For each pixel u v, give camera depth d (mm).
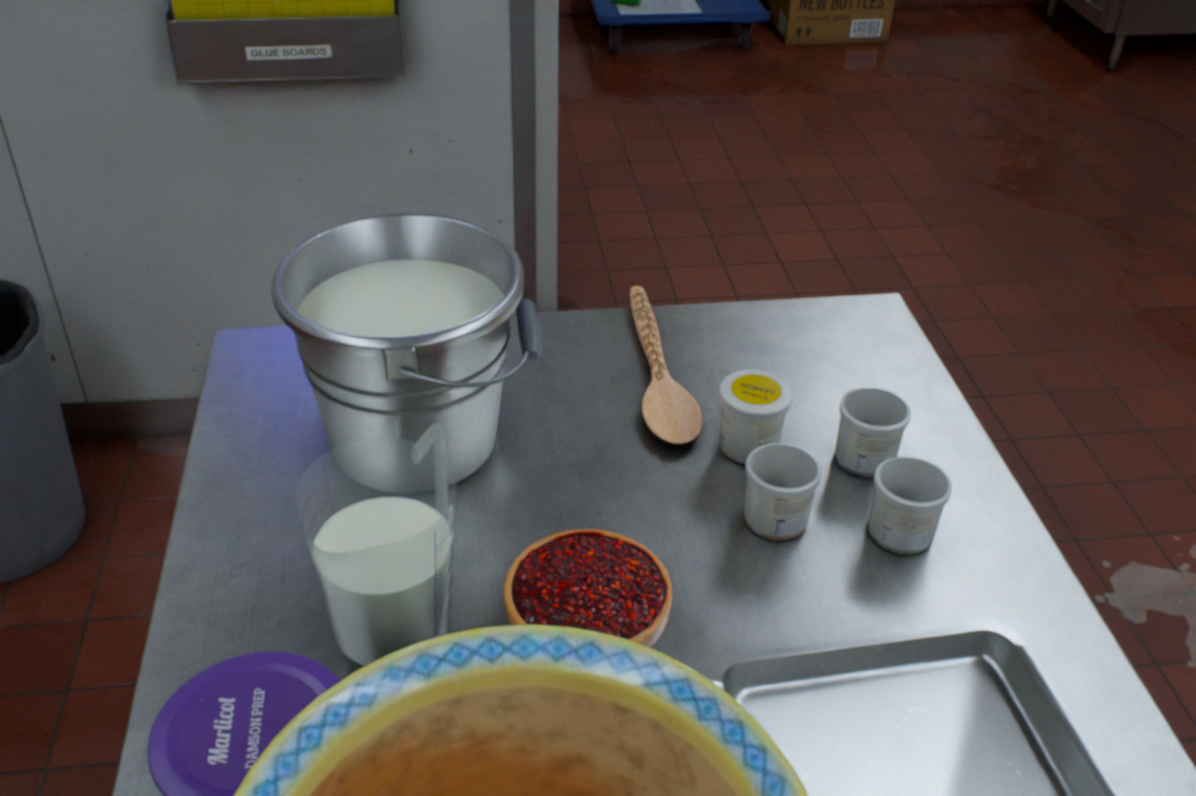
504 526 1067
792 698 919
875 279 3068
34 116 2044
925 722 904
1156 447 2542
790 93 4024
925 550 1056
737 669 913
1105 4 4120
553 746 702
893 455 1122
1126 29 4139
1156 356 2818
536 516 1079
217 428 1169
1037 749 887
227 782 718
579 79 4077
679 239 3210
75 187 2133
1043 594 1016
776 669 921
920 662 945
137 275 2257
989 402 2656
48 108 2038
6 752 1863
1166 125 3888
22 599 2119
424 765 686
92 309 2289
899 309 1372
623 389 1236
